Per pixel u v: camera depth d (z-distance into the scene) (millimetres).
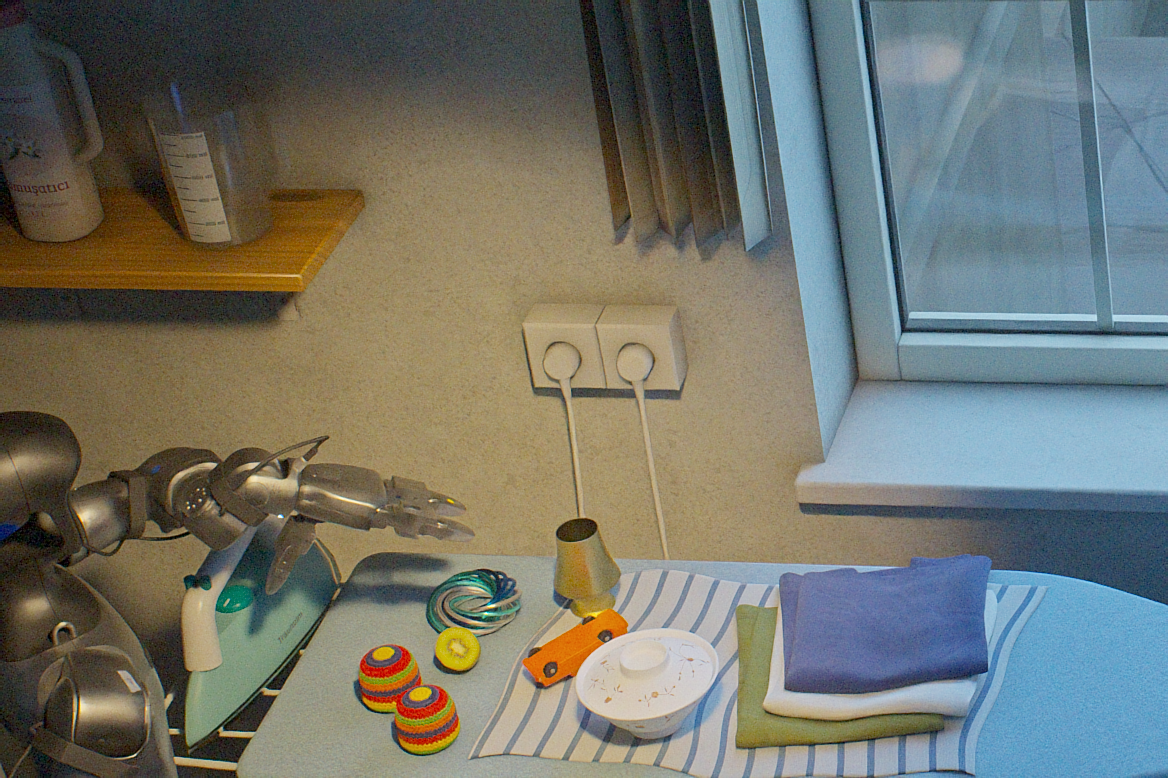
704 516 3363
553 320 3215
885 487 3252
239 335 3338
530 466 3367
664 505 3365
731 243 3168
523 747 2909
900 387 3417
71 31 3166
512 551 3435
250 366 3358
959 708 2874
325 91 3153
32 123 3083
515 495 3392
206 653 2981
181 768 3700
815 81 3239
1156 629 2991
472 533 2933
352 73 3136
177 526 2974
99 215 3180
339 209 3172
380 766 2905
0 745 2794
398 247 3241
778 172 3114
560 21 3063
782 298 3194
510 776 2876
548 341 3218
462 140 3157
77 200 3141
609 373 3227
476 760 2901
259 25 3124
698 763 2867
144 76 3180
